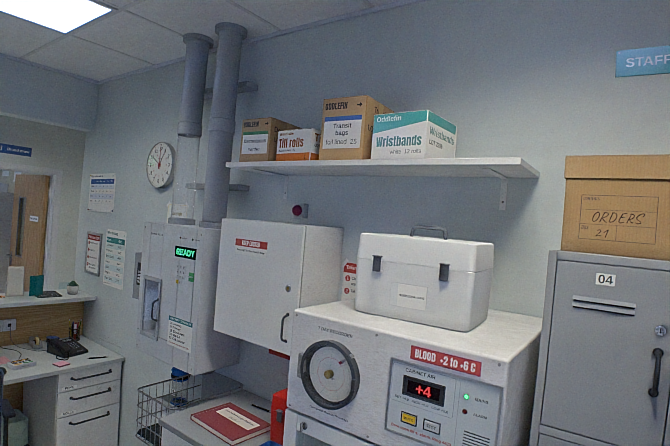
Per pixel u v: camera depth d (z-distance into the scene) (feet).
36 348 9.652
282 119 7.273
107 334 10.328
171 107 9.182
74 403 8.938
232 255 6.435
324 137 5.602
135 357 9.559
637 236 3.288
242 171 7.779
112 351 10.075
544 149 4.887
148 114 9.701
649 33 4.312
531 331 3.990
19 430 9.017
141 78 9.971
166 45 8.369
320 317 4.000
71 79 10.640
